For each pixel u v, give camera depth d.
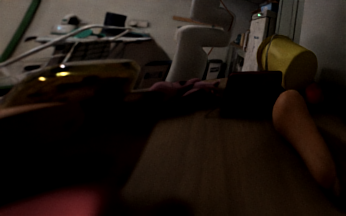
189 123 0.224
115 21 1.837
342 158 0.191
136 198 0.142
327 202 0.144
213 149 0.180
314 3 0.634
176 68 0.472
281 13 1.302
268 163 0.167
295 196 0.143
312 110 0.291
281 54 0.353
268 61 0.383
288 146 0.191
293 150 0.187
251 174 0.155
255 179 0.151
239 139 0.195
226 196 0.139
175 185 0.148
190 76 0.486
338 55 0.471
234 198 0.138
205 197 0.138
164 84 0.258
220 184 0.147
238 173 0.155
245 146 0.185
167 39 2.454
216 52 2.888
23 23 1.892
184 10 2.579
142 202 0.139
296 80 0.344
